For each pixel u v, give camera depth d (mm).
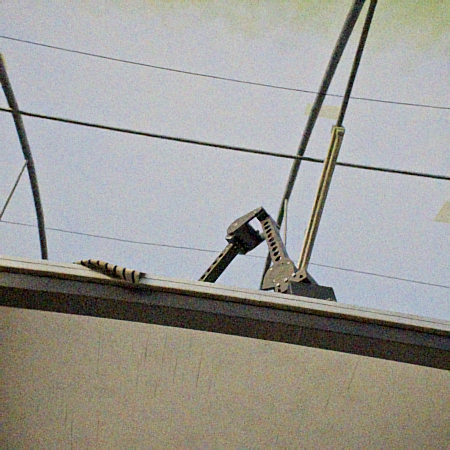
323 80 2732
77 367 833
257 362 820
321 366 819
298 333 739
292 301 773
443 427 871
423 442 890
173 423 890
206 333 794
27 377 844
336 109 2941
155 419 887
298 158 3218
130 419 888
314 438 897
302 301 779
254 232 1310
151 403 869
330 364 816
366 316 770
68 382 849
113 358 823
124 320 735
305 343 747
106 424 894
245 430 894
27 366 833
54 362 828
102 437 909
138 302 721
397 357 753
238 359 818
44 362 829
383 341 740
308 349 803
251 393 853
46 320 788
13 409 879
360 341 742
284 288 876
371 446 900
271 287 914
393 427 877
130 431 901
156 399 864
